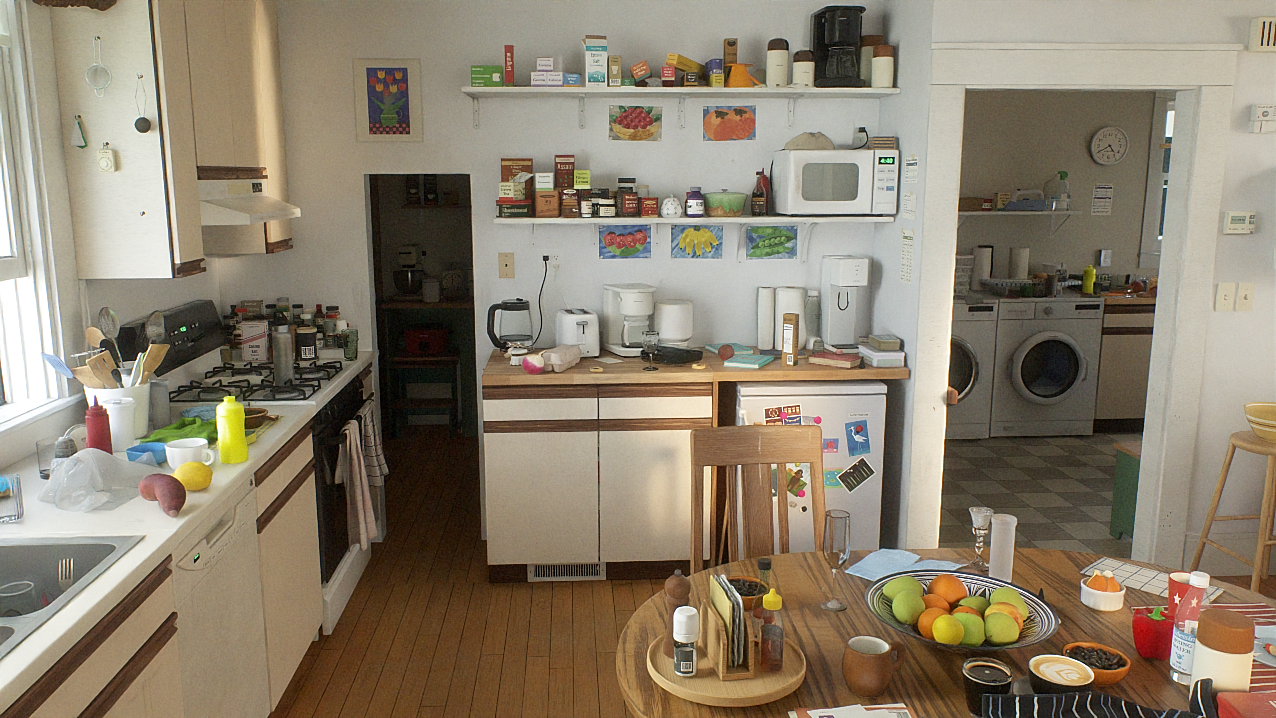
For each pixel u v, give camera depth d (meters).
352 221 4.348
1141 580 2.313
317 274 4.381
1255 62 3.837
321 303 4.406
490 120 4.303
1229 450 3.980
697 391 3.989
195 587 2.368
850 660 1.803
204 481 2.454
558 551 4.066
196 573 2.361
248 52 3.787
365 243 4.369
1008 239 6.813
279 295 4.389
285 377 3.731
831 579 2.334
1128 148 6.745
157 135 3.016
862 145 4.409
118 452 2.819
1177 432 4.081
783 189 4.174
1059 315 6.260
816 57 4.220
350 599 4.000
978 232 6.792
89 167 3.022
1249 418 3.875
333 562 3.631
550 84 4.017
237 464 2.700
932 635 1.971
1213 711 1.684
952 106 3.783
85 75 2.947
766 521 2.765
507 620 3.809
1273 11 3.805
